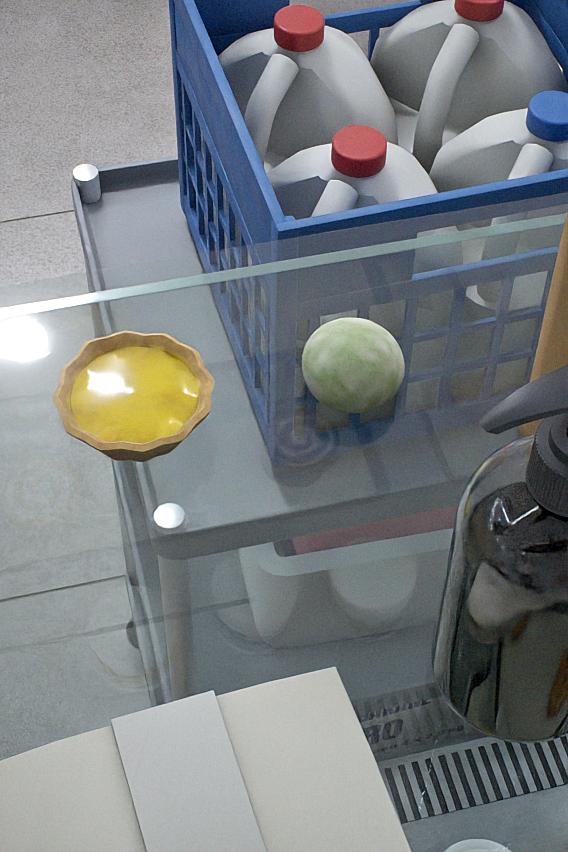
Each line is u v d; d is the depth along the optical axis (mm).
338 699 535
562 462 438
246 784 511
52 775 512
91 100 2812
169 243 1348
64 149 2718
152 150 2721
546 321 584
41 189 2646
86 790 508
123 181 1395
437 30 1179
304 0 3035
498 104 1194
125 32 2954
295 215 1086
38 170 2679
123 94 2826
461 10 1157
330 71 1135
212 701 529
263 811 504
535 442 444
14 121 2768
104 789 509
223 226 1168
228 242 1158
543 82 1175
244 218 1069
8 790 509
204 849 493
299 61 1132
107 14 2992
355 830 501
